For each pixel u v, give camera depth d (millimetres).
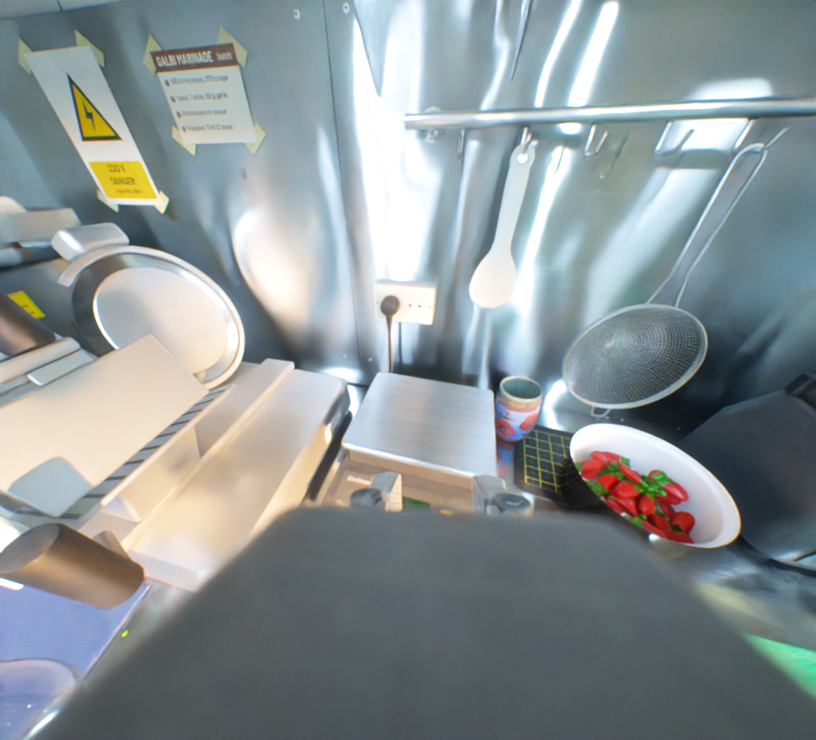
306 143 424
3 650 308
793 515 345
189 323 514
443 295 525
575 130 348
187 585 312
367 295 563
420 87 356
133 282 448
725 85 300
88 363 238
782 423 378
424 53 337
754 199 349
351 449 425
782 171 329
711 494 379
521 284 479
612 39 299
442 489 421
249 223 526
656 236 395
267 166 457
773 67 286
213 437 429
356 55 352
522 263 458
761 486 381
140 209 562
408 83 357
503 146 373
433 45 331
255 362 778
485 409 486
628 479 443
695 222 375
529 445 540
